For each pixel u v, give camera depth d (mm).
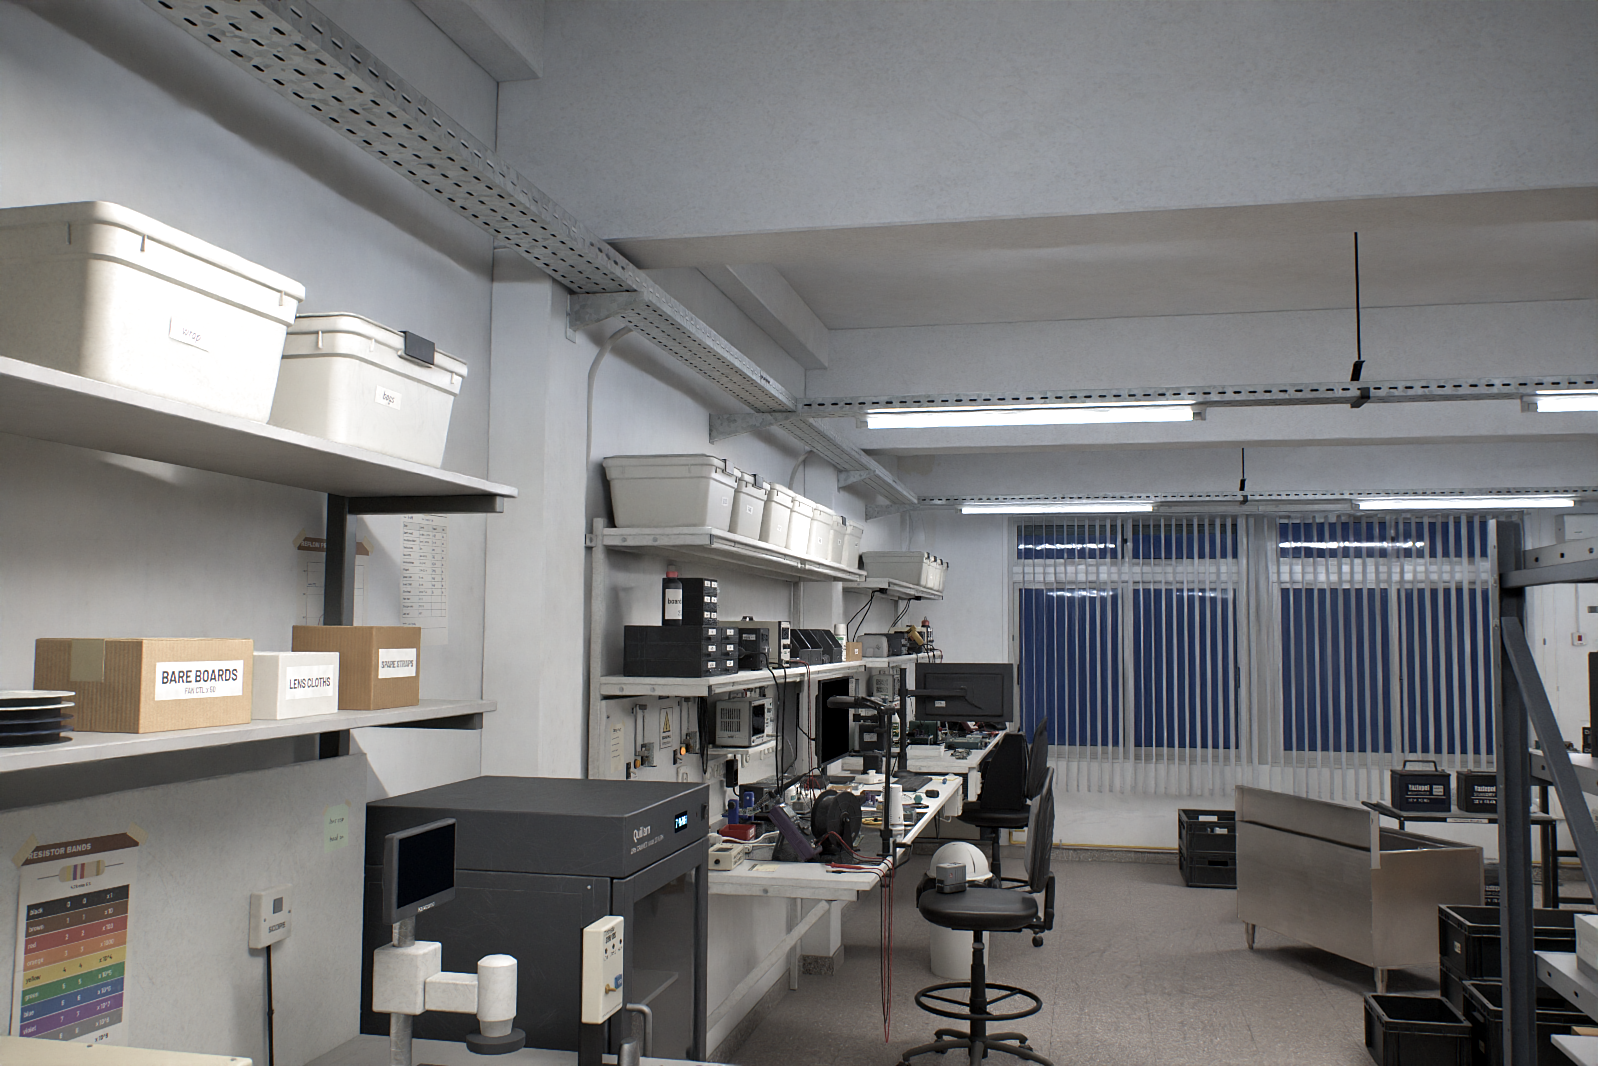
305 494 2371
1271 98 2769
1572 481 8791
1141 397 4615
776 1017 5628
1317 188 2736
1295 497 7816
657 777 4085
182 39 2052
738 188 3006
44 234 1434
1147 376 6226
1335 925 6171
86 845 1735
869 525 8498
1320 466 9141
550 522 3074
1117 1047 5244
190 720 1637
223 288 1609
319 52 1859
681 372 4583
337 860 2319
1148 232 2965
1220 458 9287
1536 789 8920
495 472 3081
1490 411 5894
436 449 2172
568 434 3185
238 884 2047
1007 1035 5009
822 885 3488
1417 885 5994
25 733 1375
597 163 3085
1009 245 3074
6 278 1453
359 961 2385
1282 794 6594
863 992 6031
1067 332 6321
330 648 2067
